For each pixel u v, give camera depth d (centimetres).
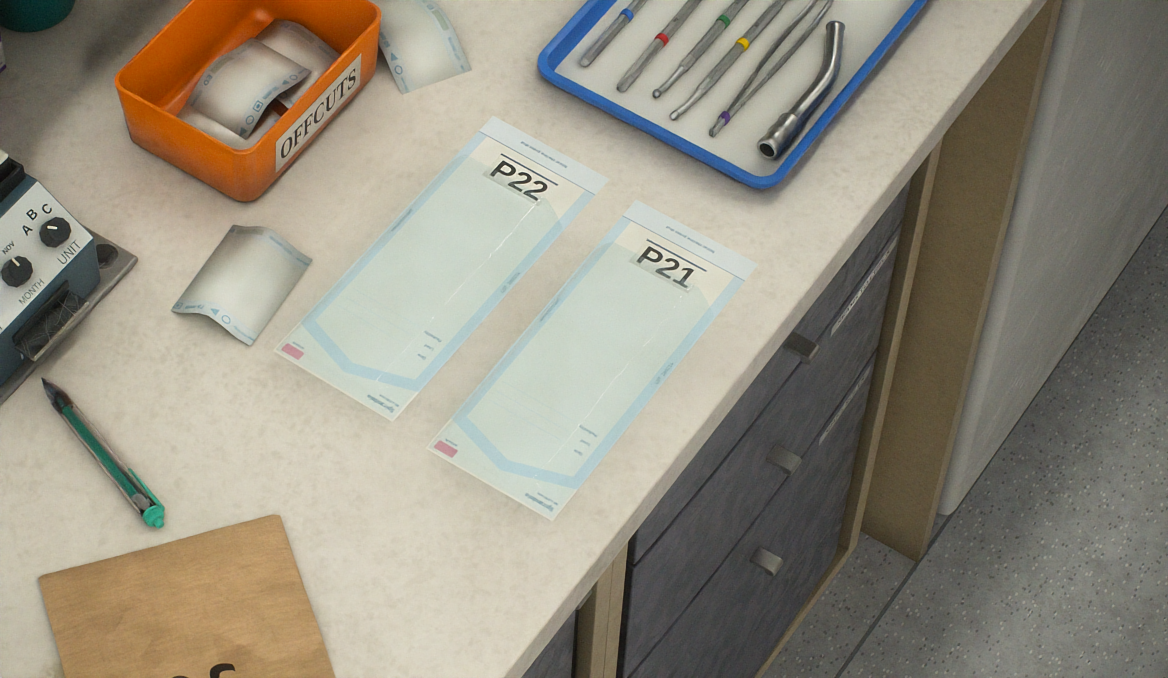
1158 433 284.6
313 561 169.0
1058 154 234.1
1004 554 276.0
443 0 194.8
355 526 170.5
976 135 227.0
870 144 188.3
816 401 225.1
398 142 187.5
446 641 166.1
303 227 183.3
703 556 218.1
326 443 173.9
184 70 189.0
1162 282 295.5
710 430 177.7
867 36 193.4
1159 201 289.7
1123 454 283.0
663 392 176.6
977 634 270.8
